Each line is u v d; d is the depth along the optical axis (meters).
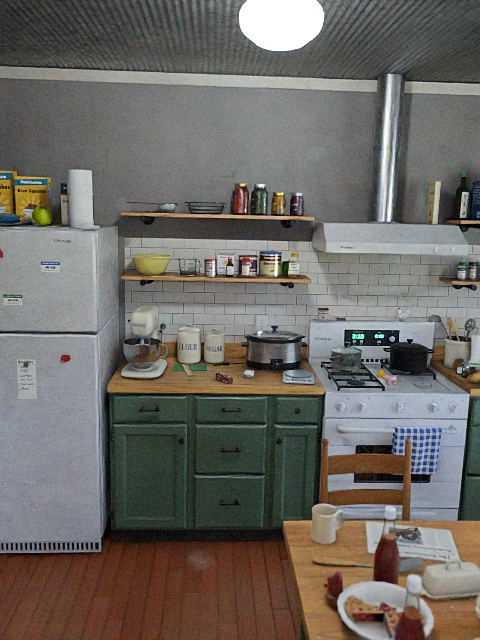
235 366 3.476
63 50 2.976
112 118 3.426
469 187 3.593
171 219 3.543
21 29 2.631
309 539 1.955
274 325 3.468
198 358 3.527
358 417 3.140
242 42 2.746
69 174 2.921
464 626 1.565
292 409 3.130
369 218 3.468
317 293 3.663
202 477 3.176
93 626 2.634
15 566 3.054
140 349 3.133
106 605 2.773
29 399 2.946
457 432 3.177
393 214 3.422
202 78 3.395
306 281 3.392
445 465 3.207
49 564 3.077
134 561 3.118
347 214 3.587
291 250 3.608
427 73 3.259
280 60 3.062
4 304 2.855
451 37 2.594
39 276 2.841
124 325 3.643
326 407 3.121
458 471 3.217
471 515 3.288
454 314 3.727
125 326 3.642
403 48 2.767
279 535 3.337
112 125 3.433
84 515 3.068
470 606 1.645
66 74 3.358
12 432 2.971
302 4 1.802
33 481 3.022
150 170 3.487
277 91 3.442
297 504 3.237
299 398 3.125
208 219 3.553
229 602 2.814
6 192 3.190
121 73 3.368
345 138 3.508
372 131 3.508
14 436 2.975
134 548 3.236
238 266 3.609
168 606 2.775
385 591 1.648
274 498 3.215
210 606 2.782
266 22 1.825
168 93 3.416
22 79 3.366
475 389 3.149
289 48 1.962
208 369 3.397
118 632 2.601
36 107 3.396
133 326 3.147
